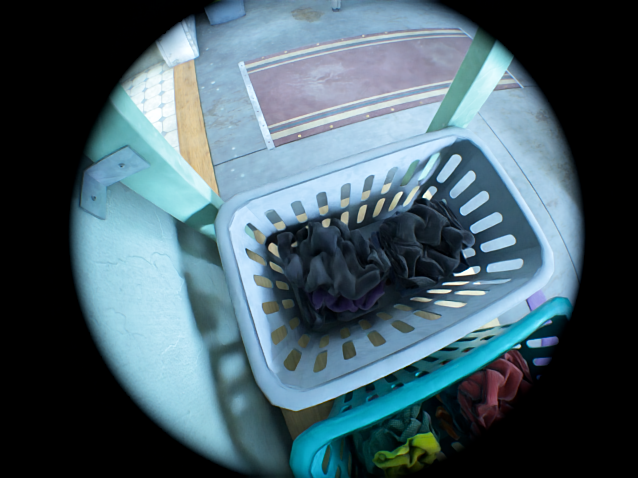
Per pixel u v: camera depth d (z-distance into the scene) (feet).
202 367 1.022
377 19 3.846
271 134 2.855
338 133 2.875
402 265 1.459
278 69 3.282
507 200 1.224
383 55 3.409
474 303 1.088
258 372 0.913
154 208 1.122
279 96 3.081
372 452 1.213
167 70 3.406
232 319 1.609
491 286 1.211
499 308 0.991
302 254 1.483
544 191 2.632
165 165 0.844
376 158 1.260
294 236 1.584
